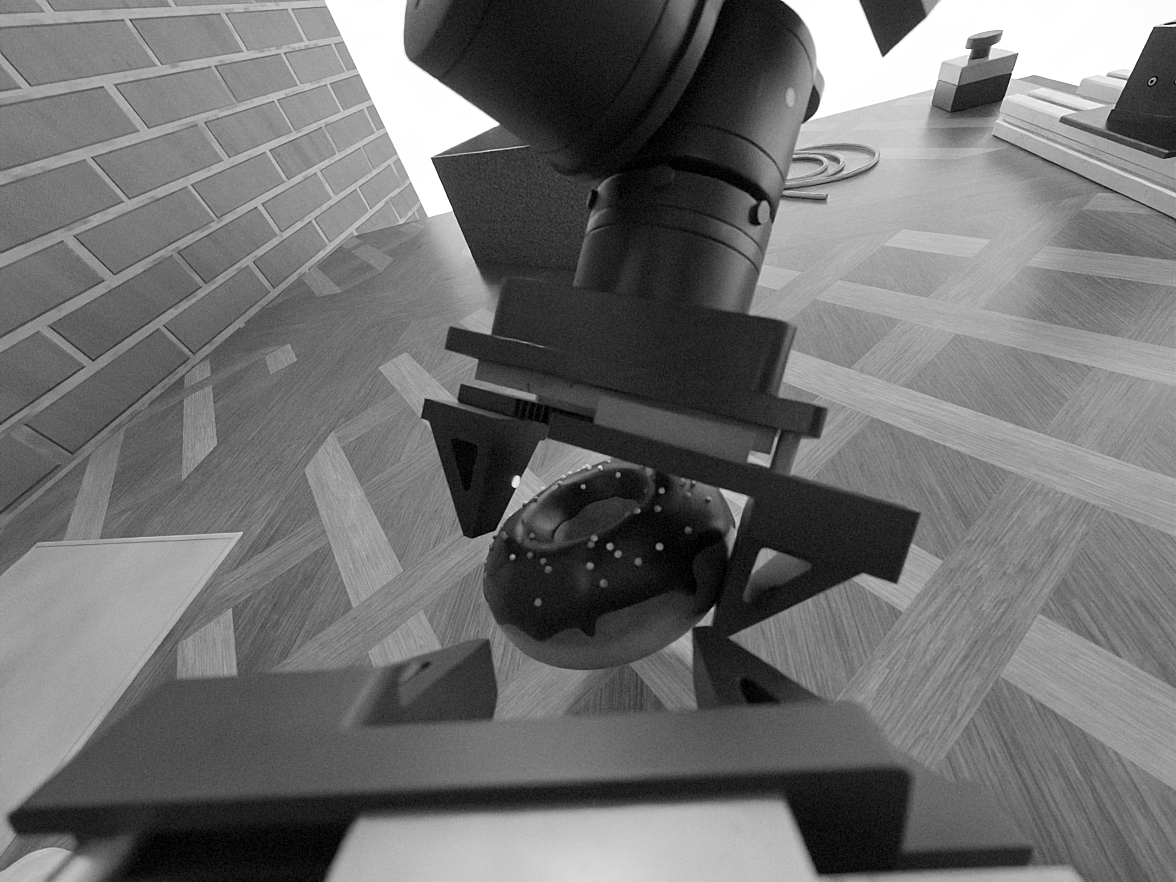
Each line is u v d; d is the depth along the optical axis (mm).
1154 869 145
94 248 671
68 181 651
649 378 109
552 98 94
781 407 99
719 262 116
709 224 114
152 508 444
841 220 506
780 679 81
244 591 333
